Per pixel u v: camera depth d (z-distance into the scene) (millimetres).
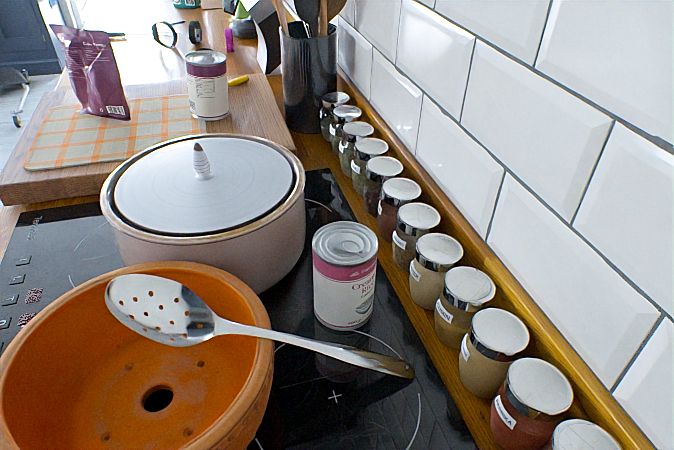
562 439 372
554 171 409
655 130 311
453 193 593
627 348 365
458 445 454
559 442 369
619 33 324
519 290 488
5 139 2775
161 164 623
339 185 817
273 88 1150
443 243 558
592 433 376
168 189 575
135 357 501
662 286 324
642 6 304
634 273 346
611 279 369
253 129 879
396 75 707
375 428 466
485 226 536
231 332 410
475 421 478
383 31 724
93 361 493
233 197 565
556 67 386
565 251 413
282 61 901
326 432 462
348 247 520
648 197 323
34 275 626
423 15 593
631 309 353
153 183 586
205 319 412
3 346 536
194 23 1363
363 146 742
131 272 494
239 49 1376
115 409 454
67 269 636
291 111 944
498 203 505
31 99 3226
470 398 499
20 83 3211
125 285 382
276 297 602
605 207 361
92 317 494
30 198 744
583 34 354
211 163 624
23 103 3019
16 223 712
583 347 411
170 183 586
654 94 306
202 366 504
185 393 469
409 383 507
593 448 366
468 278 512
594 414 400
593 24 343
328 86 913
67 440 429
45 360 452
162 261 508
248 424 388
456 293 494
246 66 1267
